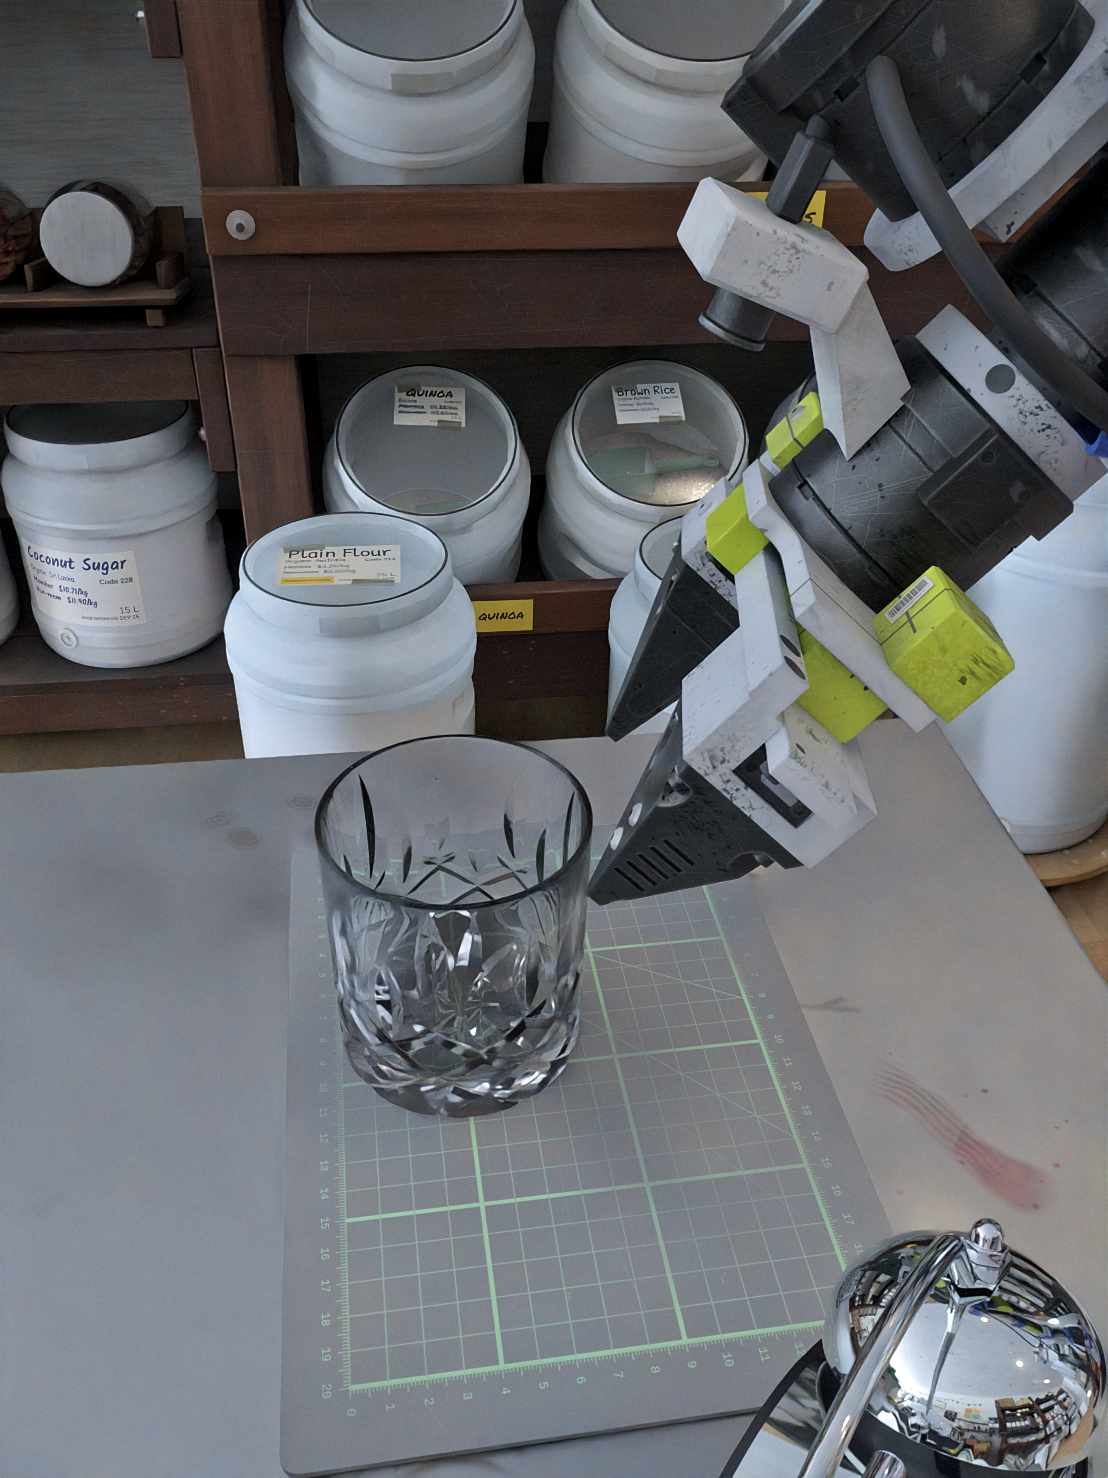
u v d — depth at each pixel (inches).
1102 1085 16.82
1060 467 12.03
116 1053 16.93
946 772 22.33
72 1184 15.30
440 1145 15.70
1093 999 18.05
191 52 55.54
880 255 11.99
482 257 61.40
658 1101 16.30
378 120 56.72
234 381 64.02
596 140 60.71
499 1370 13.44
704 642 16.22
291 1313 13.90
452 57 54.92
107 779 21.70
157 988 17.87
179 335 62.58
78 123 76.88
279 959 18.37
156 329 62.53
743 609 12.32
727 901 19.35
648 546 64.33
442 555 62.02
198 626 74.63
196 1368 13.53
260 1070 16.74
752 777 11.09
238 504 92.21
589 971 18.12
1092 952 69.00
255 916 19.08
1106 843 70.05
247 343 62.29
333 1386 13.26
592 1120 16.04
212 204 57.89
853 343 11.80
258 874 19.83
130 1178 15.39
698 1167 15.51
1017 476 11.68
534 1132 15.88
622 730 16.87
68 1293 14.18
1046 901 19.69
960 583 12.86
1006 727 64.74
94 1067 16.73
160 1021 17.39
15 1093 16.37
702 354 90.28
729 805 11.22
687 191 60.28
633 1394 13.26
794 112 11.54
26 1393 13.28
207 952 18.46
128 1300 14.13
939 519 11.92
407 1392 13.23
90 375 63.39
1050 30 10.53
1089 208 11.54
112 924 18.88
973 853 20.58
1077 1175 15.68
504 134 59.52
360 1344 13.63
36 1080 16.54
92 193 58.24
